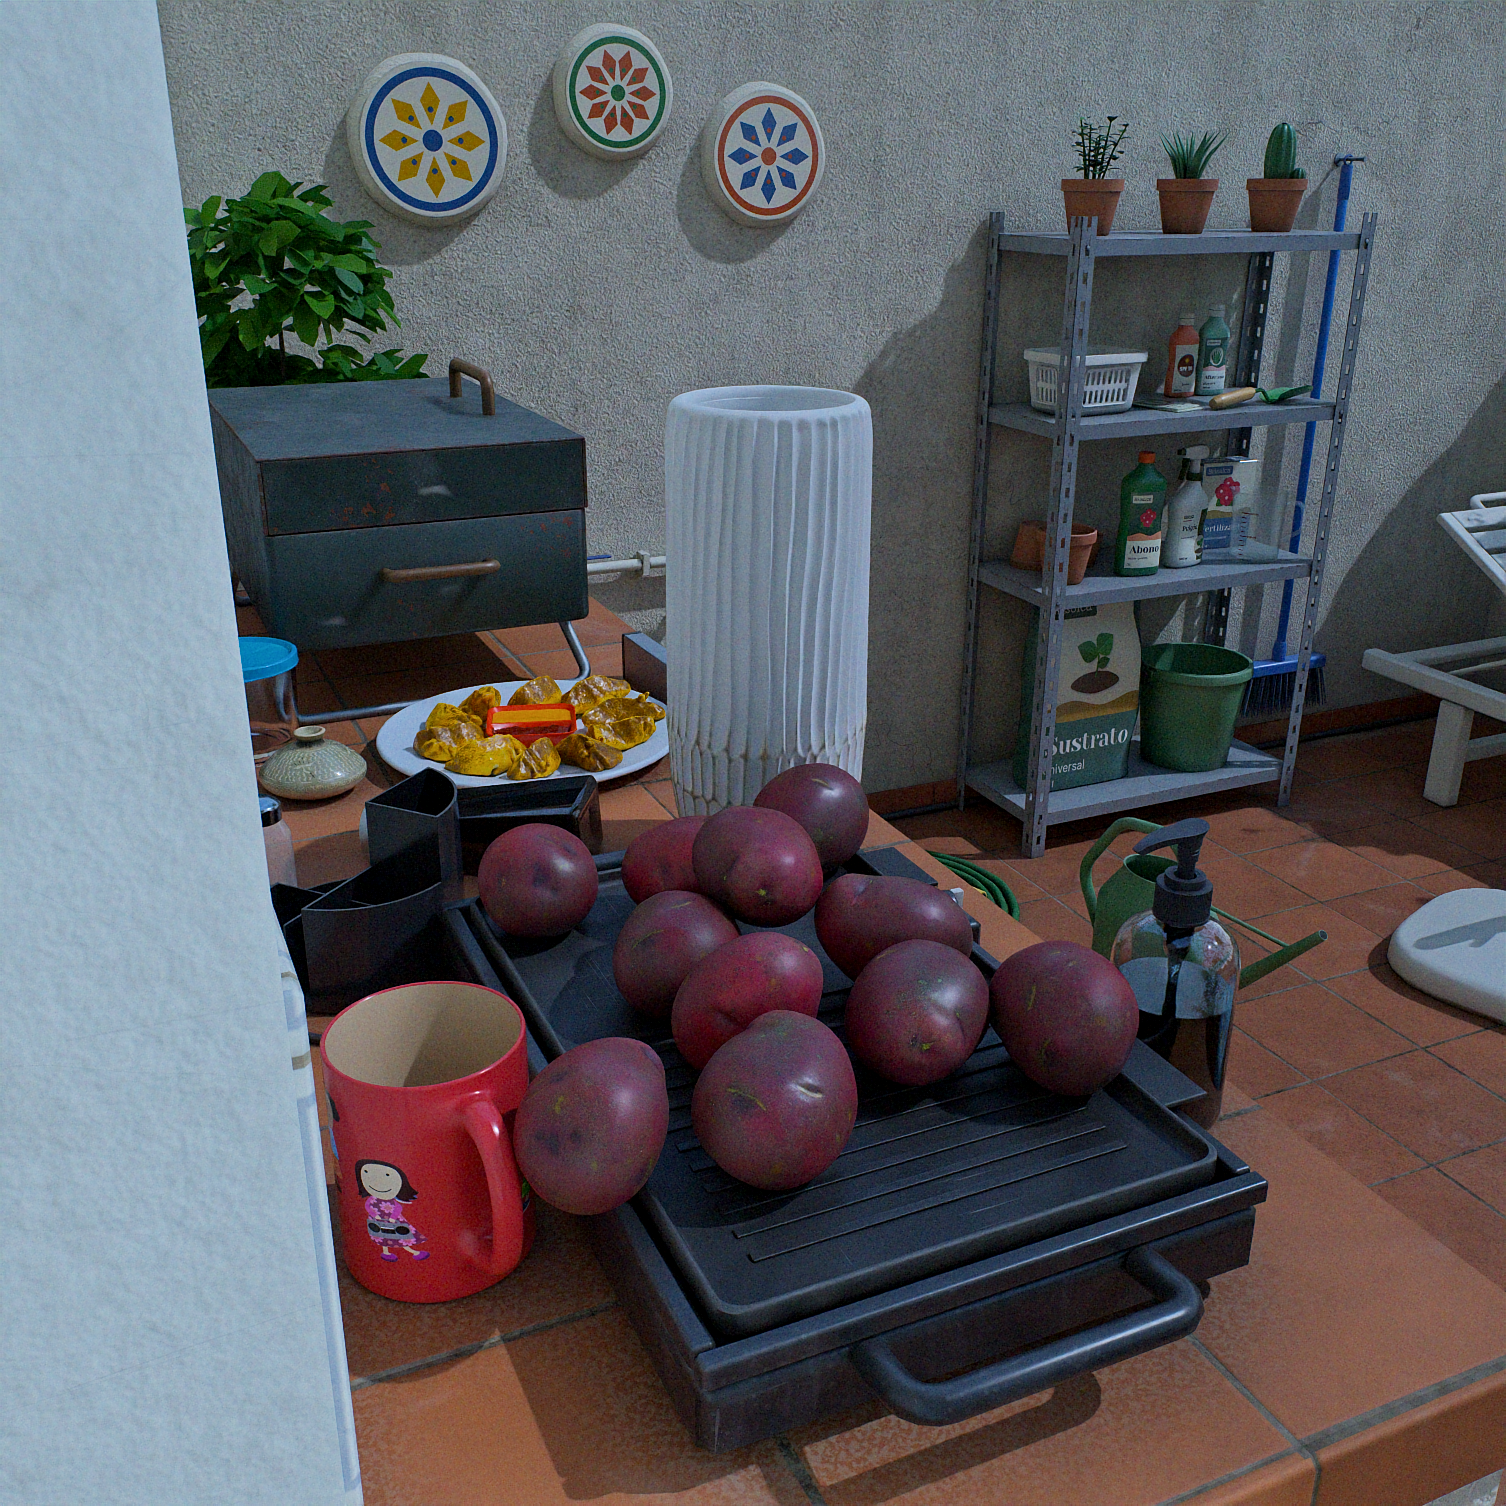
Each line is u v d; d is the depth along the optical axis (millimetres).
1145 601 3512
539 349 2718
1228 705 3351
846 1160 716
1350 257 3423
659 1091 664
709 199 2756
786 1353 605
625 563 2896
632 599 2961
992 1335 654
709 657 1055
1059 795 3284
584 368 2765
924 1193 694
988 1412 655
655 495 2908
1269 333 3400
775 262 2851
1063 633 3192
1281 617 3667
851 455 1015
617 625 1766
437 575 1402
